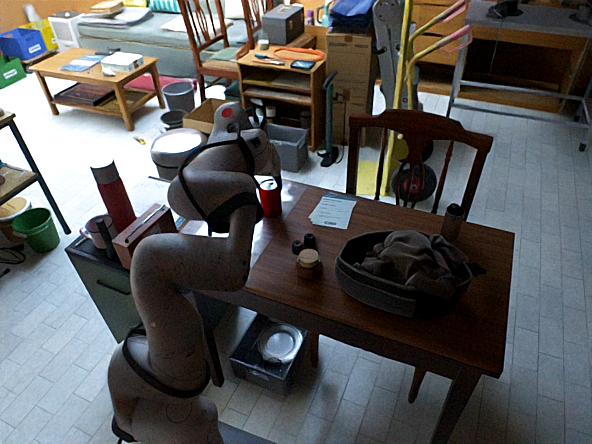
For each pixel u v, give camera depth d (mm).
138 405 711
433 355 960
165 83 3672
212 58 3109
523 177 2674
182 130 2038
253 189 688
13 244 2337
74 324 1921
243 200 651
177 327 612
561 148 2919
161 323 603
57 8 4881
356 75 2659
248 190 672
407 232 1009
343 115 2864
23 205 2294
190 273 625
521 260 2141
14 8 4428
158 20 4065
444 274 956
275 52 2838
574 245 2208
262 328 1861
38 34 4200
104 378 1716
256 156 840
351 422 1559
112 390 673
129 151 3044
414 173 2357
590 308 1904
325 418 1573
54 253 2275
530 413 1558
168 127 2965
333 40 2553
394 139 2340
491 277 1093
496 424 1533
